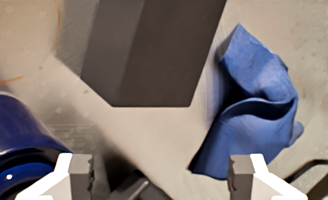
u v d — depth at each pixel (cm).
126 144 51.1
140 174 50.6
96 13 41.5
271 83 52.9
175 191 59.9
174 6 38.6
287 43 60.1
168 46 40.1
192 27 40.8
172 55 40.9
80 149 47.6
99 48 41.0
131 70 38.9
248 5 52.8
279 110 56.4
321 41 64.4
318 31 63.0
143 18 37.3
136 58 38.7
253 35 55.6
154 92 41.5
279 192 19.3
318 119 73.3
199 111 55.8
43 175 33.5
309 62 64.9
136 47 38.2
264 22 55.7
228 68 53.5
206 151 59.7
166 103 43.0
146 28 37.9
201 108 55.8
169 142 55.1
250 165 21.1
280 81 53.1
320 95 70.5
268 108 57.2
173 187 59.3
